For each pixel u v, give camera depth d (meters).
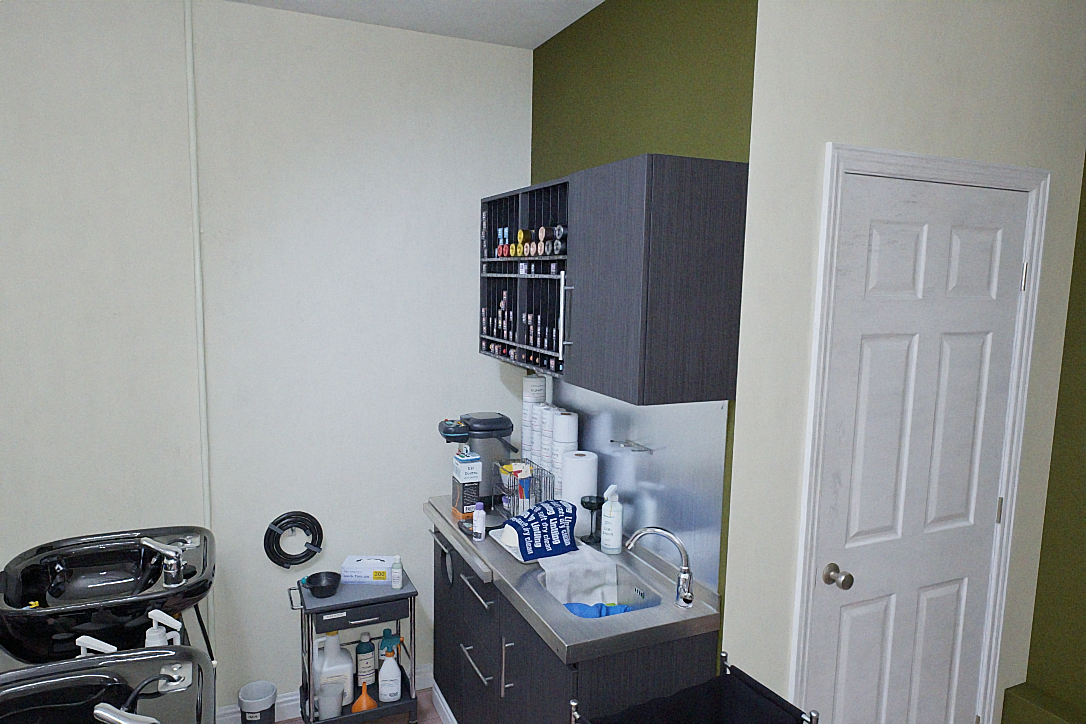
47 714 1.615
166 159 2.477
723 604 1.947
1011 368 2.331
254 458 2.717
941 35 2.016
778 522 1.987
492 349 2.726
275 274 2.668
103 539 2.460
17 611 1.906
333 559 2.889
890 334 2.084
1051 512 2.478
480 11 2.547
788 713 1.719
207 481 2.632
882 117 1.962
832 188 1.902
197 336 2.562
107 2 2.354
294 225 2.674
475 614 2.463
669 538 1.981
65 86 2.335
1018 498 2.426
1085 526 2.381
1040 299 2.344
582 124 2.598
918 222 2.074
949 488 2.278
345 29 2.664
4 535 2.417
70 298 2.412
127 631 2.018
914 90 1.999
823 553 2.079
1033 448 2.426
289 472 2.776
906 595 2.253
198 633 2.711
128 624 2.006
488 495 2.779
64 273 2.396
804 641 2.066
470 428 2.741
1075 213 2.364
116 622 1.988
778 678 2.061
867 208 1.985
